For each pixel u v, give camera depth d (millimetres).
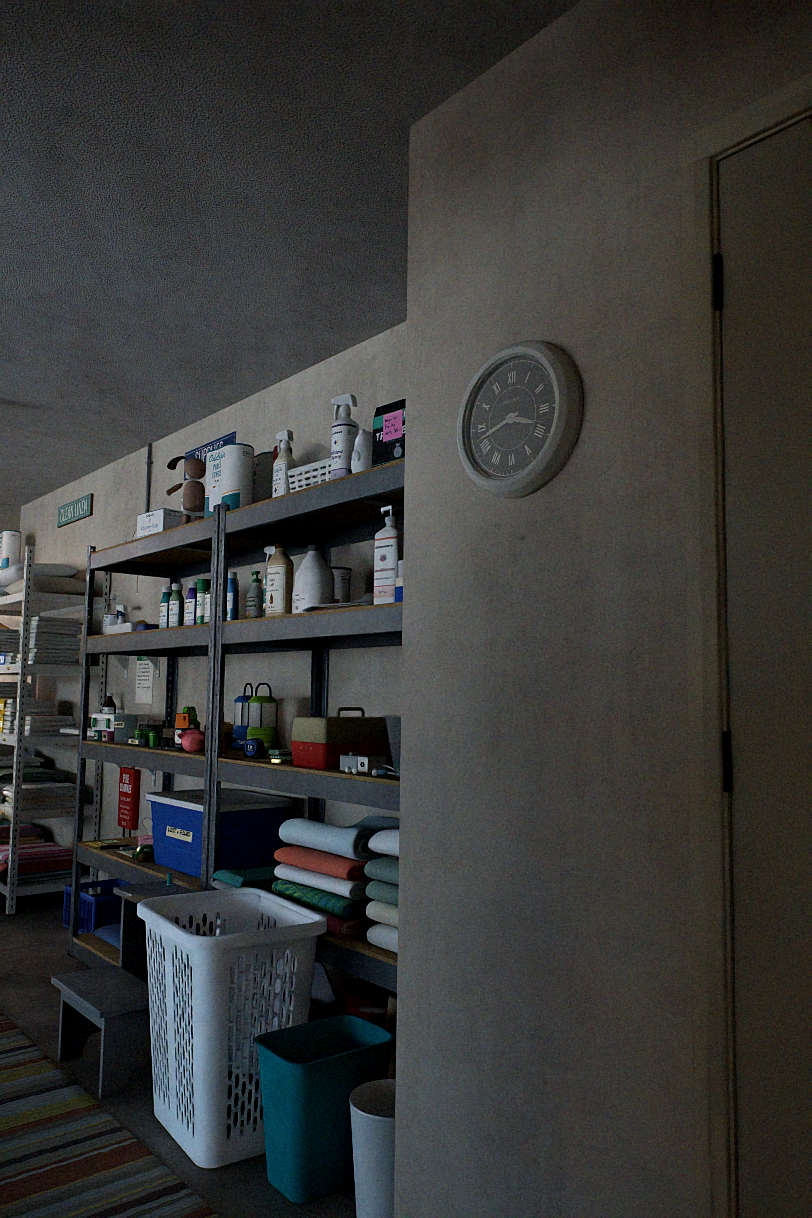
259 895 2639
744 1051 1283
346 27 1738
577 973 1515
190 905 2572
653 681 1441
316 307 2996
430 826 1822
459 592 1805
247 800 3295
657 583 1448
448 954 1757
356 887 2456
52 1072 2656
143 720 4279
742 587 1336
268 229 2498
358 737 2666
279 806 3271
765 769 1289
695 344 1409
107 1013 2498
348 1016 2295
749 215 1370
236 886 2770
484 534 1761
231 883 2795
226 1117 2154
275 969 2225
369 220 2442
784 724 1272
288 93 1931
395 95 1933
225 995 2151
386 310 3011
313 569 2755
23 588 4674
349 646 3198
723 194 1407
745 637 1327
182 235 2537
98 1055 2800
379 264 2691
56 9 1703
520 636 1669
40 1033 2973
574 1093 1503
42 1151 2200
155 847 3435
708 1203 1292
